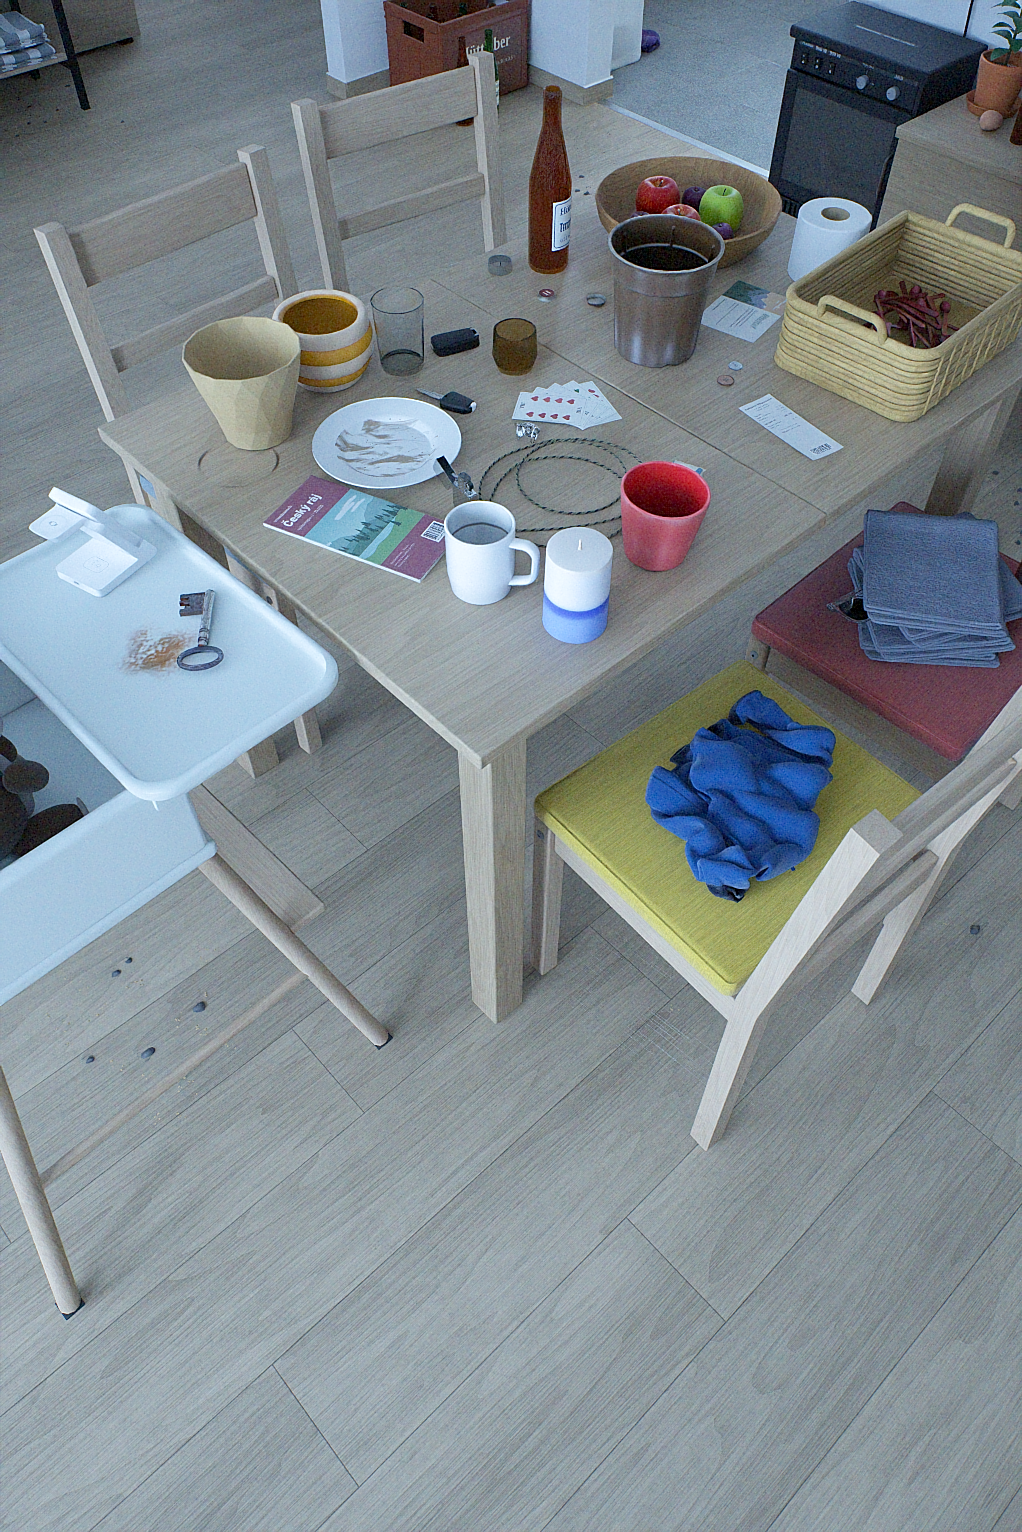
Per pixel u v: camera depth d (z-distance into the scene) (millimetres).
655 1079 1756
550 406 1580
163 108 3974
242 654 1298
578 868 1538
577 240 1884
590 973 1869
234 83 4112
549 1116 1718
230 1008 1826
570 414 1567
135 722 1233
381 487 1440
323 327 1638
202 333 1478
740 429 1557
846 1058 1779
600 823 1486
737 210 1840
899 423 1568
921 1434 1459
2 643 1291
